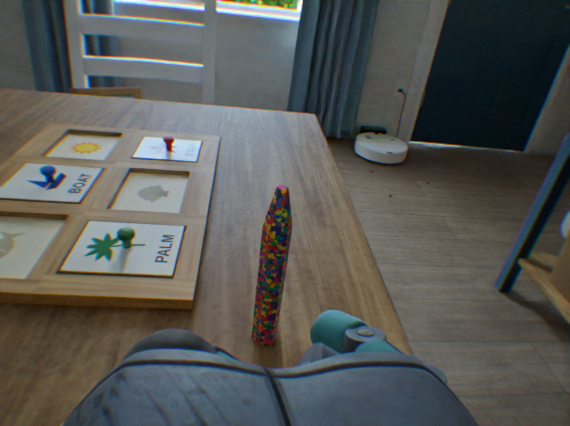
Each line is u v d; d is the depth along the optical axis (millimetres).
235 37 2442
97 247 348
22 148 492
